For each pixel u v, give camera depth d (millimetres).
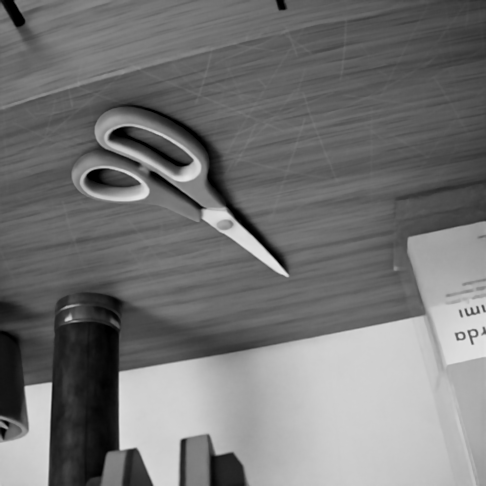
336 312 524
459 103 308
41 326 486
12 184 325
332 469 510
